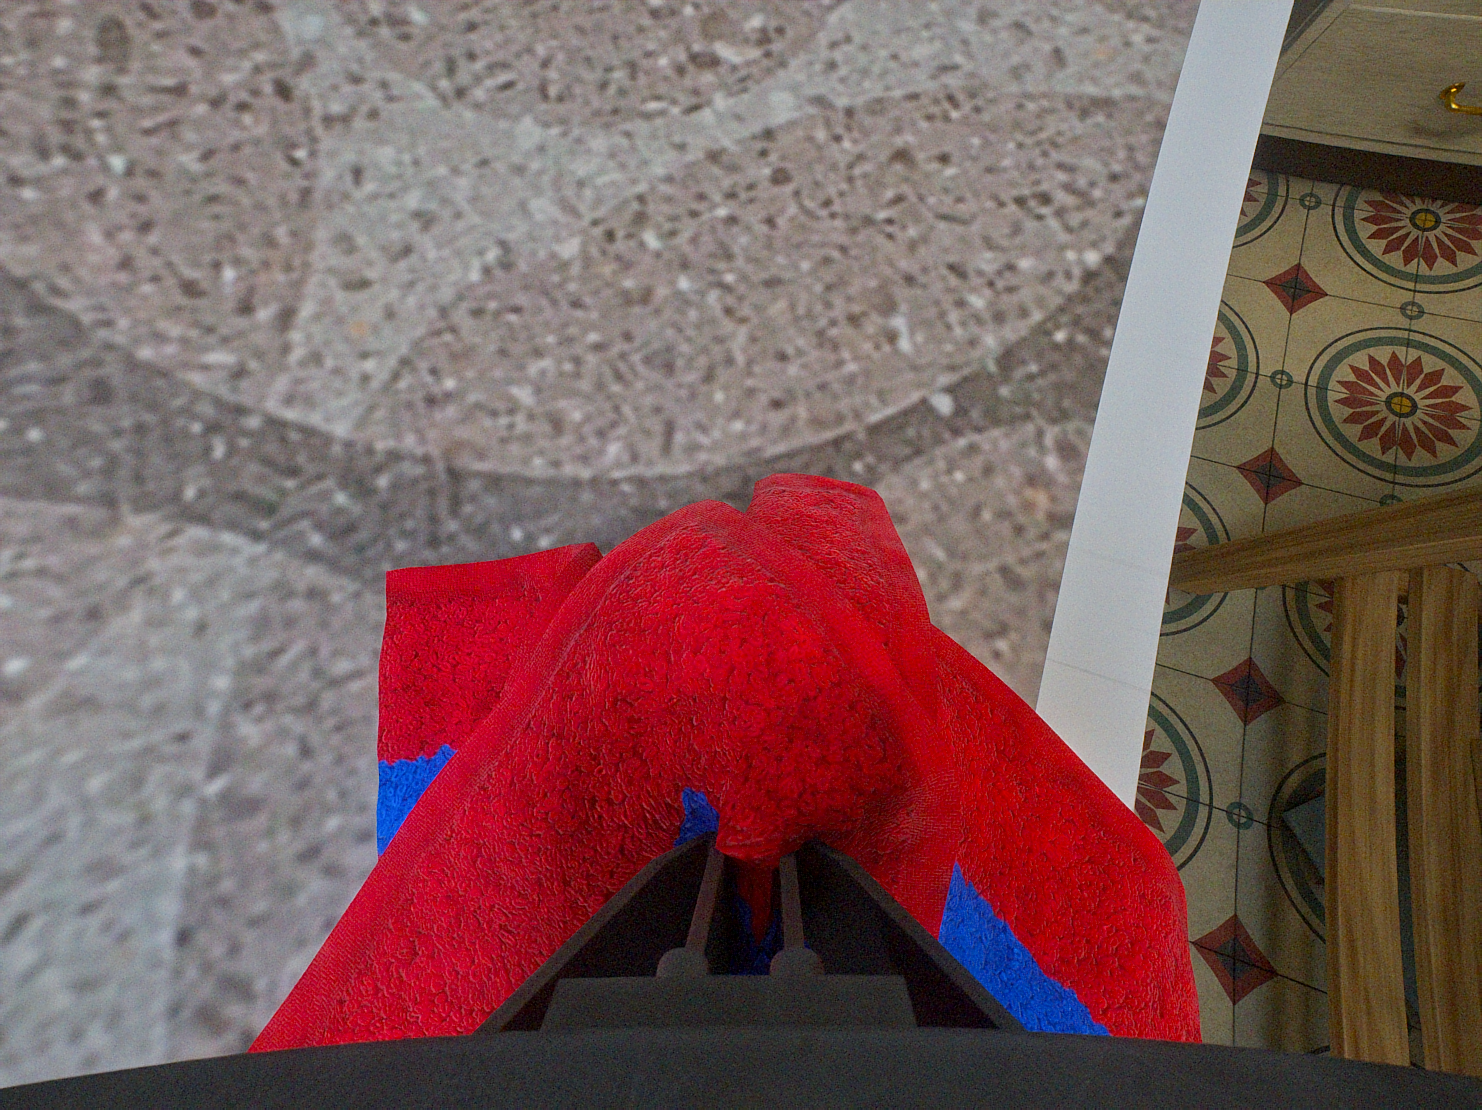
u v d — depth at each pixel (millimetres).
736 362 170
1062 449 168
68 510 154
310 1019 113
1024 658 154
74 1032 131
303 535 155
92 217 172
